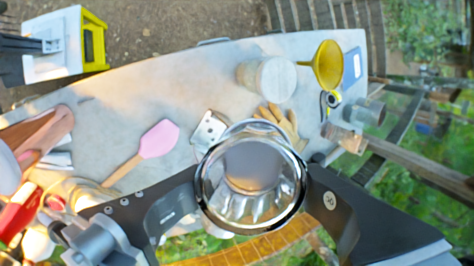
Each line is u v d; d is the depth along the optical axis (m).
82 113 0.305
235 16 1.184
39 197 0.278
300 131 0.454
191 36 1.146
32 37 0.409
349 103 0.507
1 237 0.116
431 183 1.456
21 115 0.261
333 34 0.417
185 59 0.334
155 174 0.373
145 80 0.325
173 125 0.347
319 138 0.491
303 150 0.479
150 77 0.326
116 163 0.345
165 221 0.075
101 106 0.313
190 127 0.367
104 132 0.325
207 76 0.352
